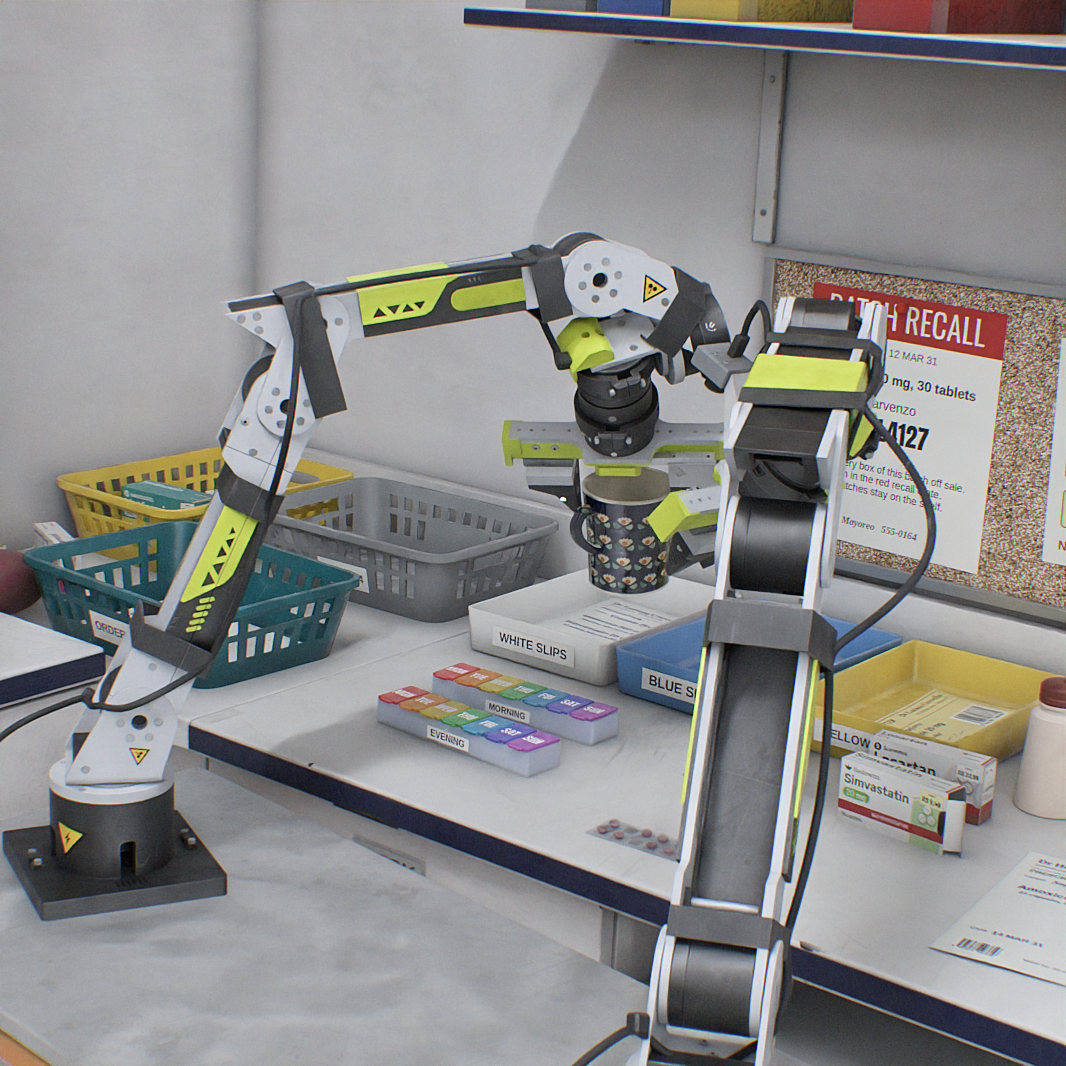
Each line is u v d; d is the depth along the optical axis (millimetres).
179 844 1684
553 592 2234
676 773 1837
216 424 2625
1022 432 1998
